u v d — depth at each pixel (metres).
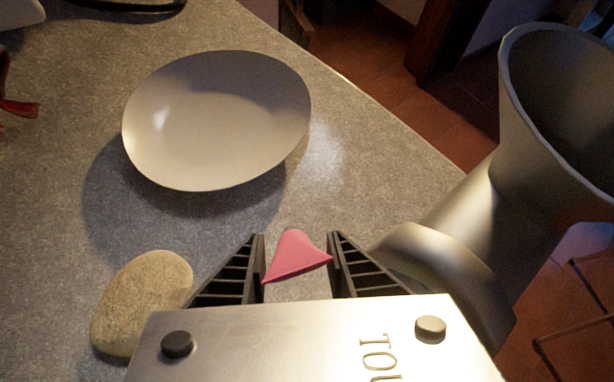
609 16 1.652
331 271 0.140
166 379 0.054
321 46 1.350
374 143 0.373
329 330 0.071
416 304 0.082
